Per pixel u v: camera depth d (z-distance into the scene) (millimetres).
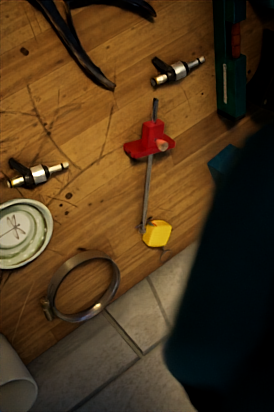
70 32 560
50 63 584
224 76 717
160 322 809
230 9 649
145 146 689
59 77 599
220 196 51
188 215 843
